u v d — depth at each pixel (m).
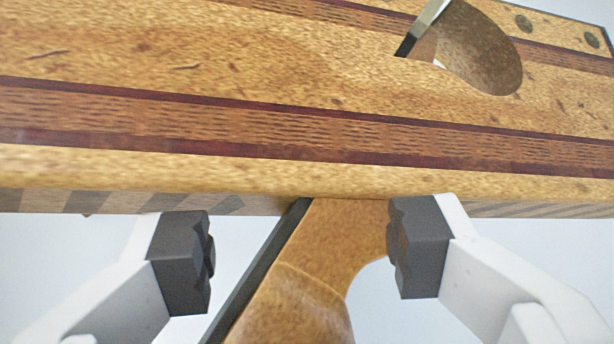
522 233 0.413
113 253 0.436
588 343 0.061
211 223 0.442
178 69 0.099
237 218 0.442
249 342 0.083
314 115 0.108
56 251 0.441
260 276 0.092
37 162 0.081
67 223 0.454
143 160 0.088
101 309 0.072
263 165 0.097
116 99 0.091
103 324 0.073
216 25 0.108
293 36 0.116
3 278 0.432
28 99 0.085
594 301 0.381
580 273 0.393
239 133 0.098
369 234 0.106
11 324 0.411
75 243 0.443
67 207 0.095
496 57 0.157
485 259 0.077
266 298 0.088
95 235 0.446
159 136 0.091
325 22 0.122
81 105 0.088
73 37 0.093
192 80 0.100
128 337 0.079
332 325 0.091
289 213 0.100
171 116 0.094
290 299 0.089
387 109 0.117
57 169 0.082
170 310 0.089
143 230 0.088
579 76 0.157
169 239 0.085
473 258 0.078
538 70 0.149
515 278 0.072
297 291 0.092
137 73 0.095
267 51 0.111
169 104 0.095
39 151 0.082
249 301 0.089
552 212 0.144
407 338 0.380
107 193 0.089
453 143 0.121
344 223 0.104
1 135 0.080
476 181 0.118
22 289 0.426
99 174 0.084
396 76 0.123
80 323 0.068
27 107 0.084
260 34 0.112
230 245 0.430
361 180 0.105
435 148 0.118
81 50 0.093
